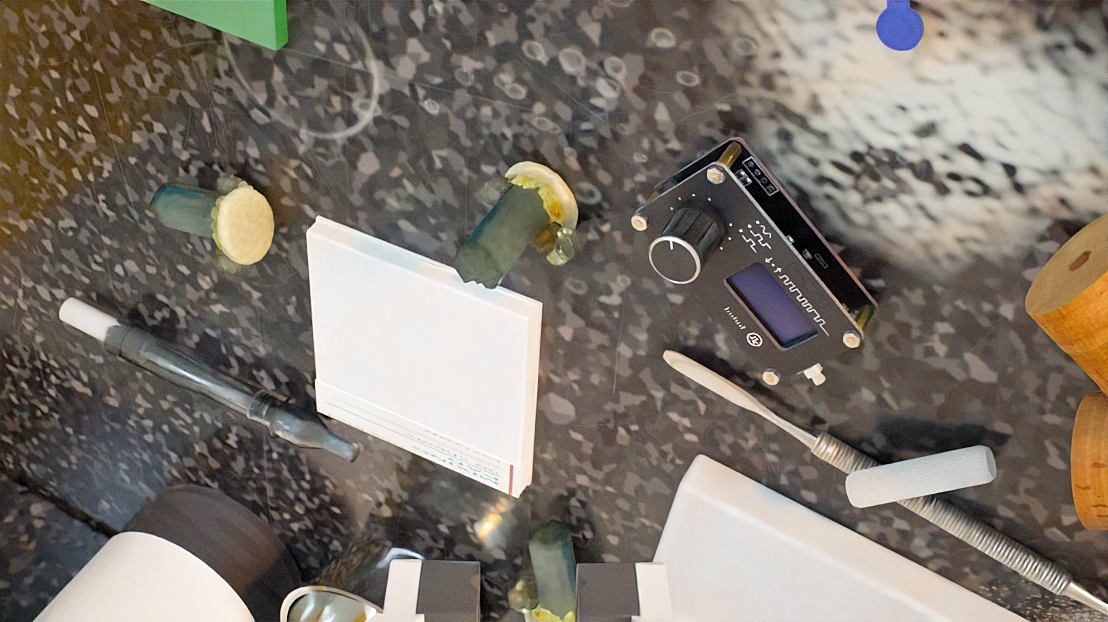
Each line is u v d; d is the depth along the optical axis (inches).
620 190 16.11
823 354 15.38
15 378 24.08
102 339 21.46
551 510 19.82
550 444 19.05
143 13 17.87
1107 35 12.70
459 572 9.95
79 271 21.55
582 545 19.95
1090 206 13.70
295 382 20.75
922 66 13.62
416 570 9.95
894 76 13.81
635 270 16.68
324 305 18.98
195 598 21.89
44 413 24.31
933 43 13.44
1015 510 16.20
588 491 19.25
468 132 16.62
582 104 15.67
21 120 20.13
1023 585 16.78
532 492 19.78
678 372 17.29
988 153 13.86
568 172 16.30
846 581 17.14
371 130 17.28
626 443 18.40
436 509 20.97
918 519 16.92
